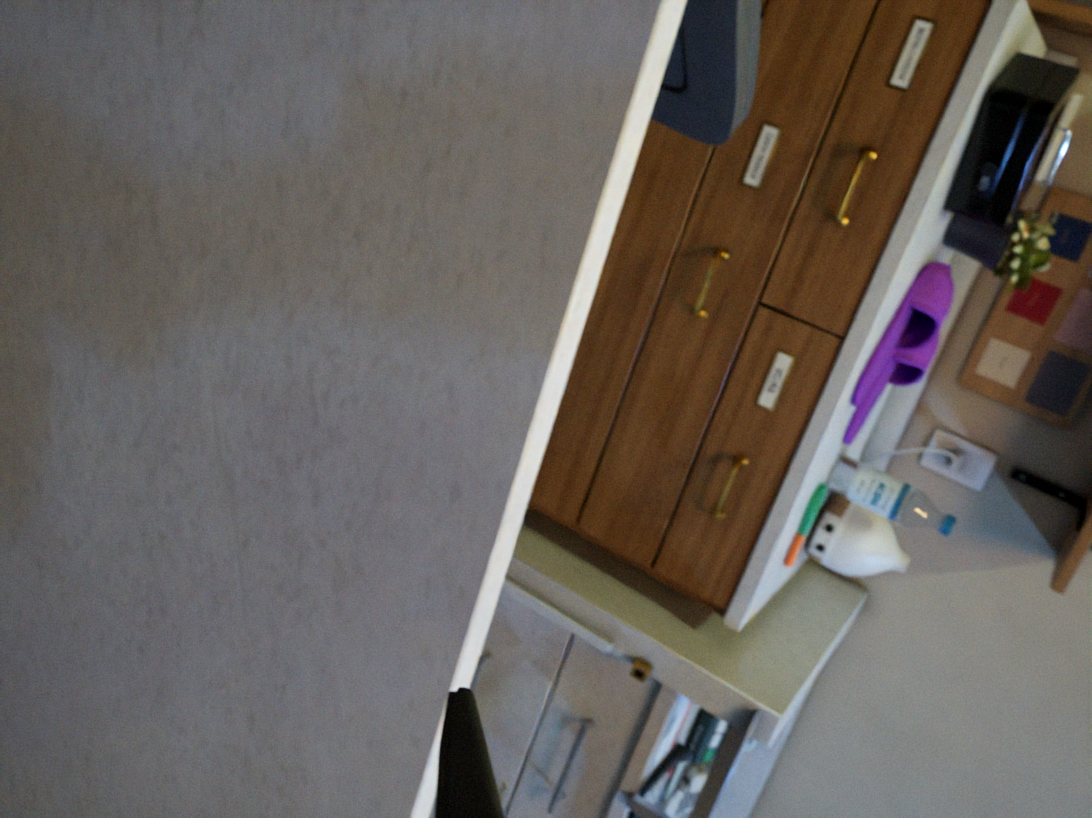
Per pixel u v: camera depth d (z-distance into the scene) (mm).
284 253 505
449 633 496
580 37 400
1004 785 1915
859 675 2027
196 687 611
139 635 631
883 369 1623
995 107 1345
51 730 708
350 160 472
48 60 572
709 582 1597
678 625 1636
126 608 633
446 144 442
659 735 1616
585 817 1724
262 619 567
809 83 1412
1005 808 1920
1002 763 1911
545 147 417
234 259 524
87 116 564
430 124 445
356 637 530
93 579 646
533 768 1766
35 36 574
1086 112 1694
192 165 527
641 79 391
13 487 674
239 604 575
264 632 568
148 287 564
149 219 553
